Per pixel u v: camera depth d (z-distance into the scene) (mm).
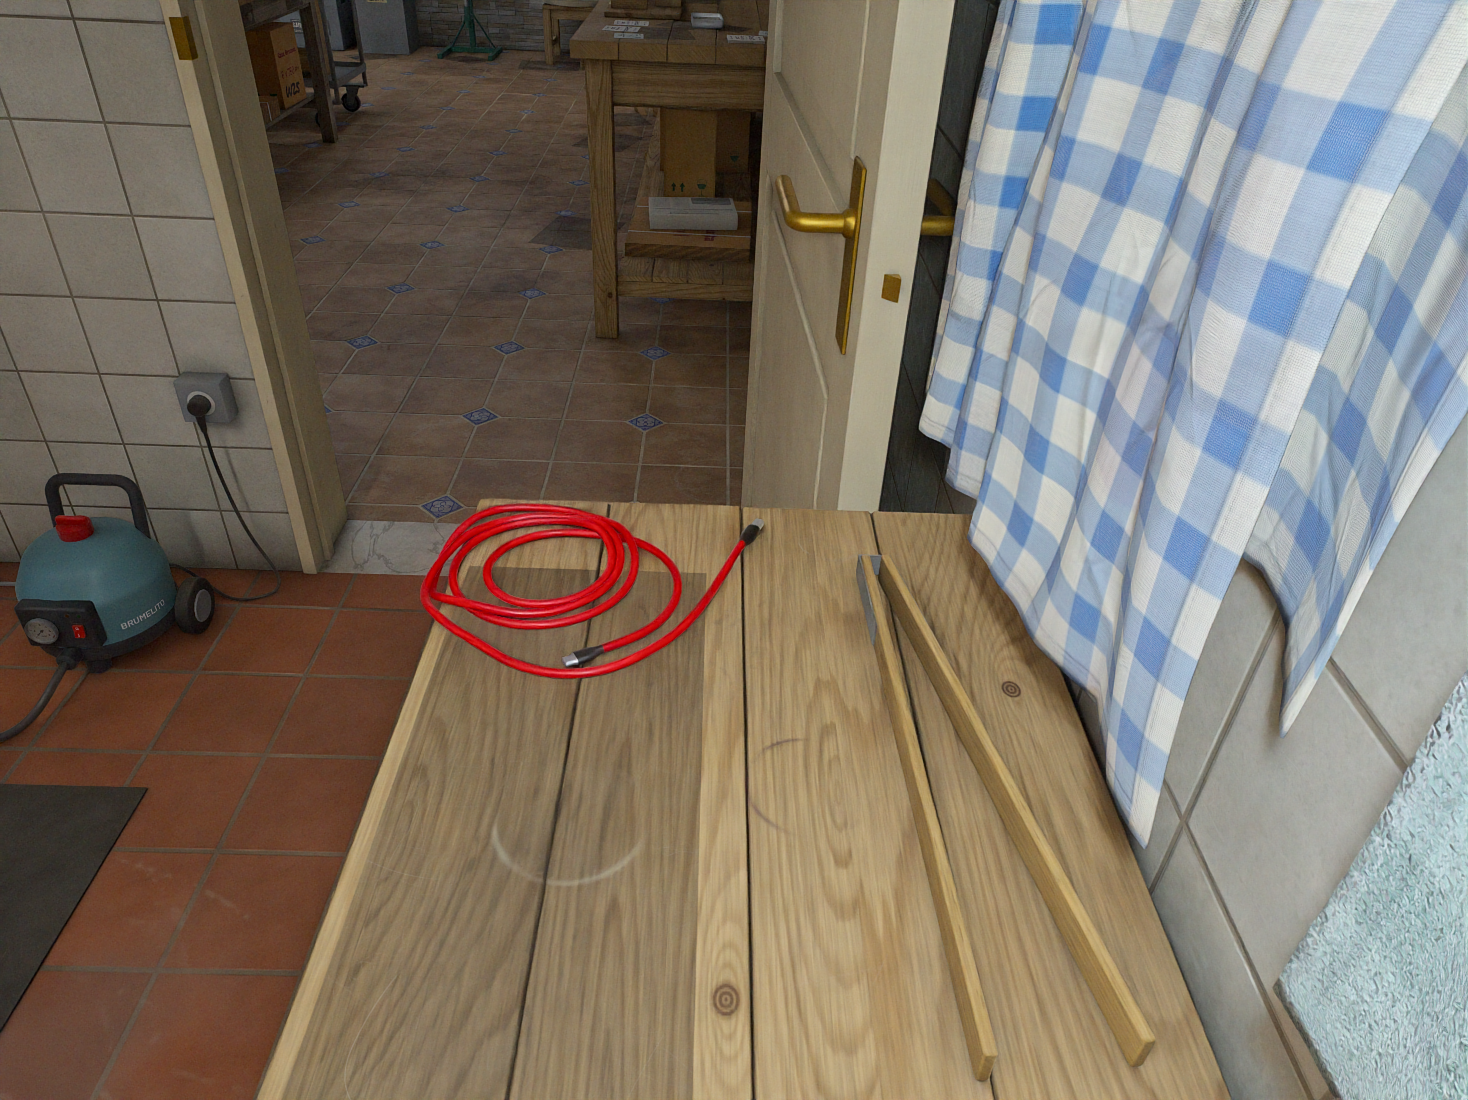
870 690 670
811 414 1122
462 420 2719
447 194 4358
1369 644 393
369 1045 463
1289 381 276
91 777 1671
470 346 3107
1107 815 592
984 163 553
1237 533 302
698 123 3586
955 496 1050
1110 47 397
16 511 2058
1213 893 505
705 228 3344
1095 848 572
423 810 574
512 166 4758
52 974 1388
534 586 747
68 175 1674
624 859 552
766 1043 471
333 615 2035
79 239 1736
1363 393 328
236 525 2080
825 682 675
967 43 1061
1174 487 325
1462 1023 201
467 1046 465
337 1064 456
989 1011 489
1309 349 269
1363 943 239
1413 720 368
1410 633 371
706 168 3676
